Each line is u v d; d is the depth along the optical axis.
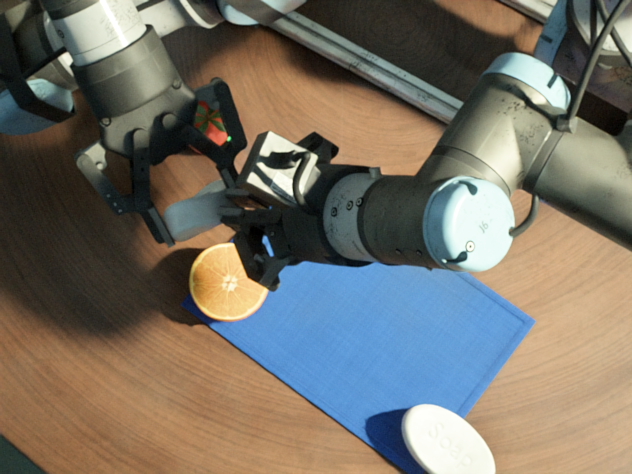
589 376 1.555
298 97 1.646
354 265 1.259
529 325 1.568
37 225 1.630
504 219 1.156
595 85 1.428
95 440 1.571
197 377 1.580
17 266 1.620
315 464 1.551
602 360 1.558
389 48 1.653
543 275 1.583
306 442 1.557
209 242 1.614
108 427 1.573
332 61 1.653
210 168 1.633
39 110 1.535
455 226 1.132
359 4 1.667
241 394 1.573
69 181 1.639
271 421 1.564
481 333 1.569
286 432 1.561
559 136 1.174
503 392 1.556
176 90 1.384
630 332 1.563
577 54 1.409
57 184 1.639
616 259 1.582
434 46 1.650
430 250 1.147
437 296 1.581
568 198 1.176
